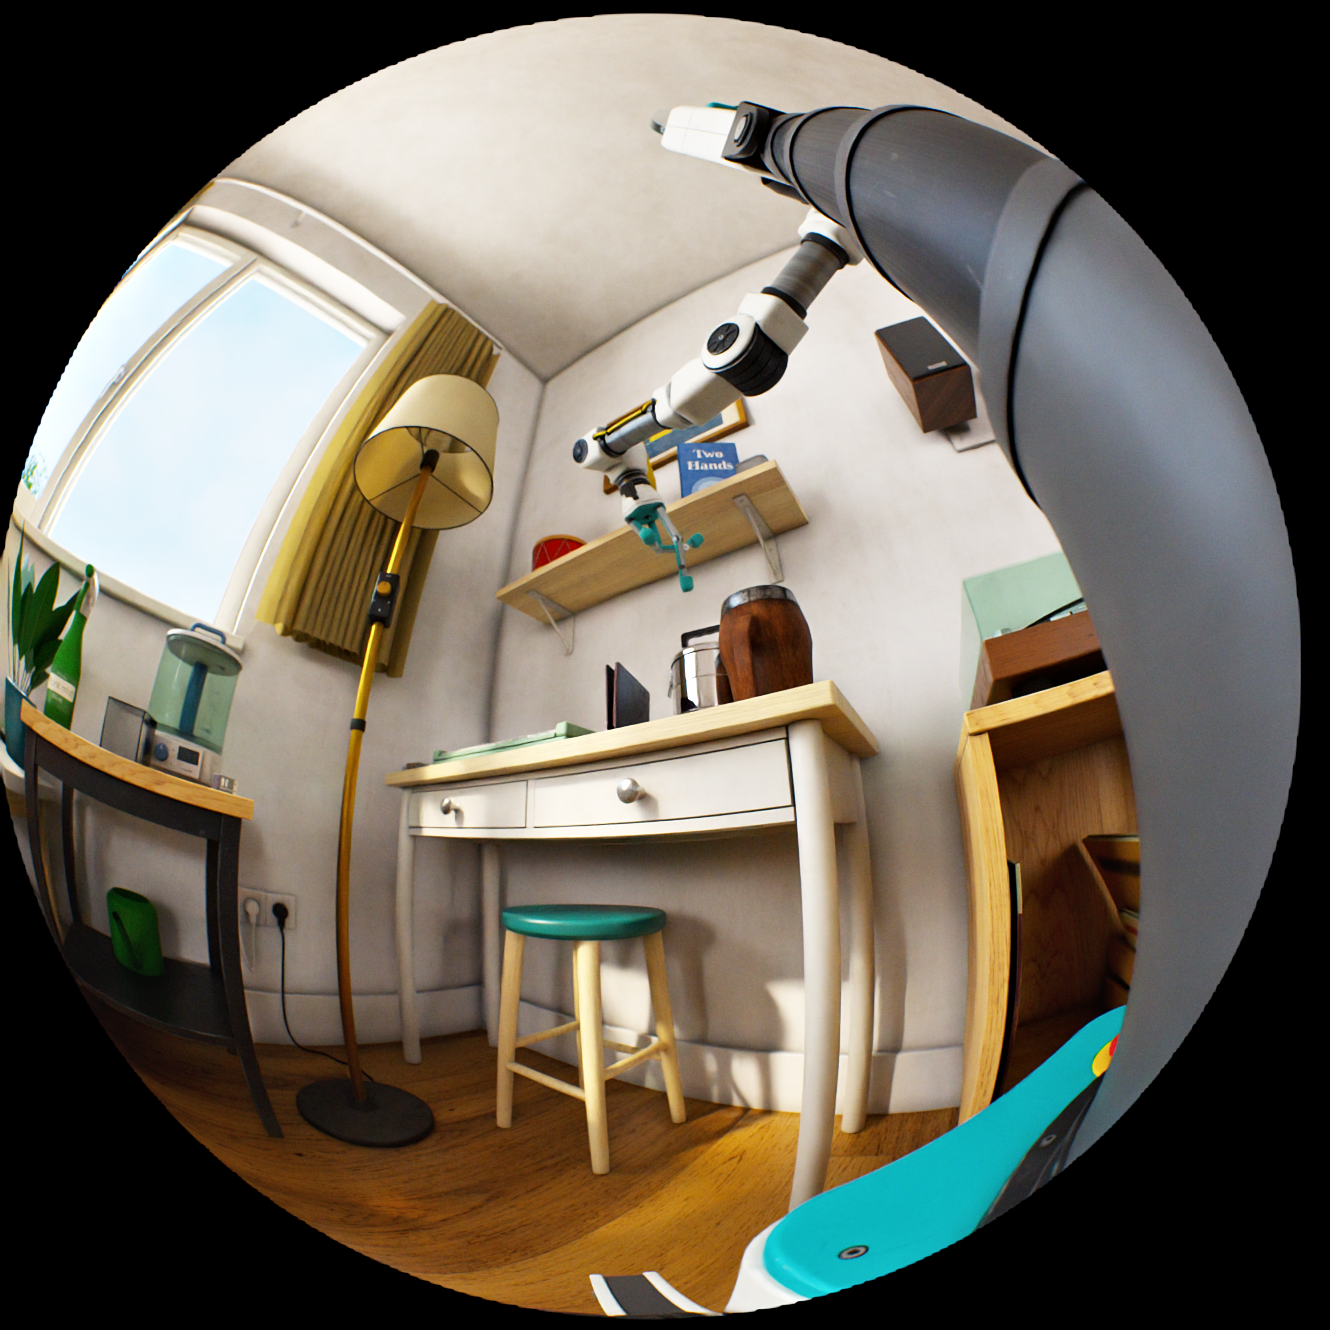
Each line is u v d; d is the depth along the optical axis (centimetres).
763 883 77.9
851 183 10.5
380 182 89.1
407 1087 57.4
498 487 167.2
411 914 84.8
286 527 93.7
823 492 96.9
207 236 47.4
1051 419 6.3
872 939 57.3
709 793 54.5
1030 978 42.6
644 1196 33.0
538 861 110.1
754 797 51.1
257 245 74.9
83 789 22.6
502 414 177.9
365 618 98.5
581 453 79.8
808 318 118.4
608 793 63.0
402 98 43.0
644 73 57.7
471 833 77.7
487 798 77.7
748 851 81.7
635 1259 17.5
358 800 97.5
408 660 120.3
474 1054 81.5
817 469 99.7
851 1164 33.6
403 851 89.1
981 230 5.8
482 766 75.1
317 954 74.6
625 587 120.1
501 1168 37.2
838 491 94.7
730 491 88.3
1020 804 54.3
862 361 101.2
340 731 98.2
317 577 88.8
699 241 141.1
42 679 25.7
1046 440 6.9
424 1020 87.7
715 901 81.7
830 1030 36.0
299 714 89.9
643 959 85.3
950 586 74.4
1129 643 5.7
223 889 38.0
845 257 43.9
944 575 75.6
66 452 29.3
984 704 40.3
